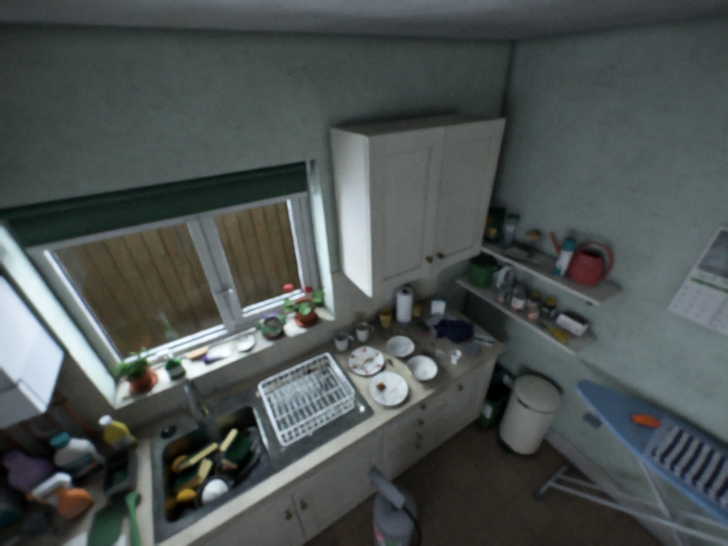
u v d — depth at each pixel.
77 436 1.333
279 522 1.452
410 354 1.807
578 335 1.729
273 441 1.396
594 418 1.519
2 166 0.875
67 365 1.187
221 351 1.608
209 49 0.997
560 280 1.619
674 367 1.463
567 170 1.600
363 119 1.380
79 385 1.243
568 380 1.969
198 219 1.267
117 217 1.147
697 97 1.145
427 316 2.088
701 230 1.243
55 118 0.888
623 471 1.839
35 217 1.032
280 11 0.759
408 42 1.331
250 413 1.583
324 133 1.316
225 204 1.326
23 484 1.143
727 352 1.288
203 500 1.288
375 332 1.972
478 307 2.462
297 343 1.768
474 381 1.941
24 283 1.037
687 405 1.464
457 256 1.692
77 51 0.853
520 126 1.738
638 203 1.390
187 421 1.489
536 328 1.803
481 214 1.637
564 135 1.562
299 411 1.520
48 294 1.160
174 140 1.055
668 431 1.408
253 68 1.082
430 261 1.537
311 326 1.771
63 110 0.889
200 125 1.075
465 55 1.509
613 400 1.550
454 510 1.912
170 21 0.831
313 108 1.247
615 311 1.609
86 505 1.173
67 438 1.173
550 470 2.087
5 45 0.786
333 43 1.179
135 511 1.182
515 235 1.977
